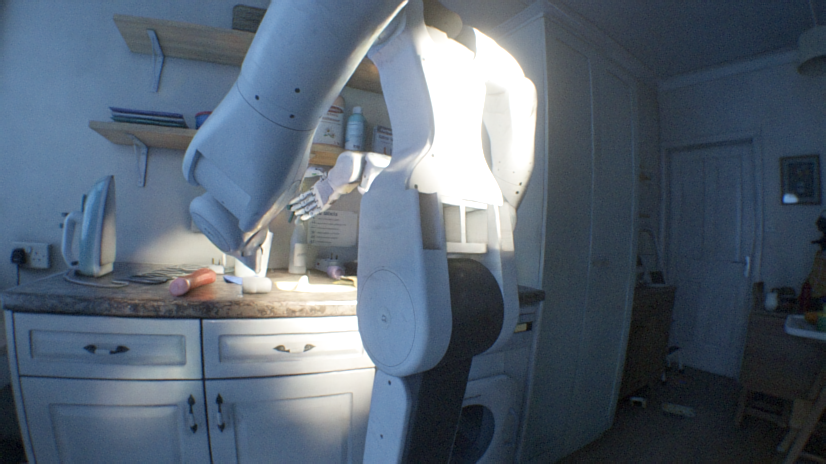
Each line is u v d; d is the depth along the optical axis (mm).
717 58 2141
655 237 2694
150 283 758
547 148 1207
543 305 1211
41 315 505
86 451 532
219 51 1071
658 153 2808
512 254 503
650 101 2749
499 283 480
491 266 493
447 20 510
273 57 209
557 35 1244
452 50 506
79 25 900
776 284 1878
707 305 2405
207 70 1149
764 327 1393
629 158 1521
